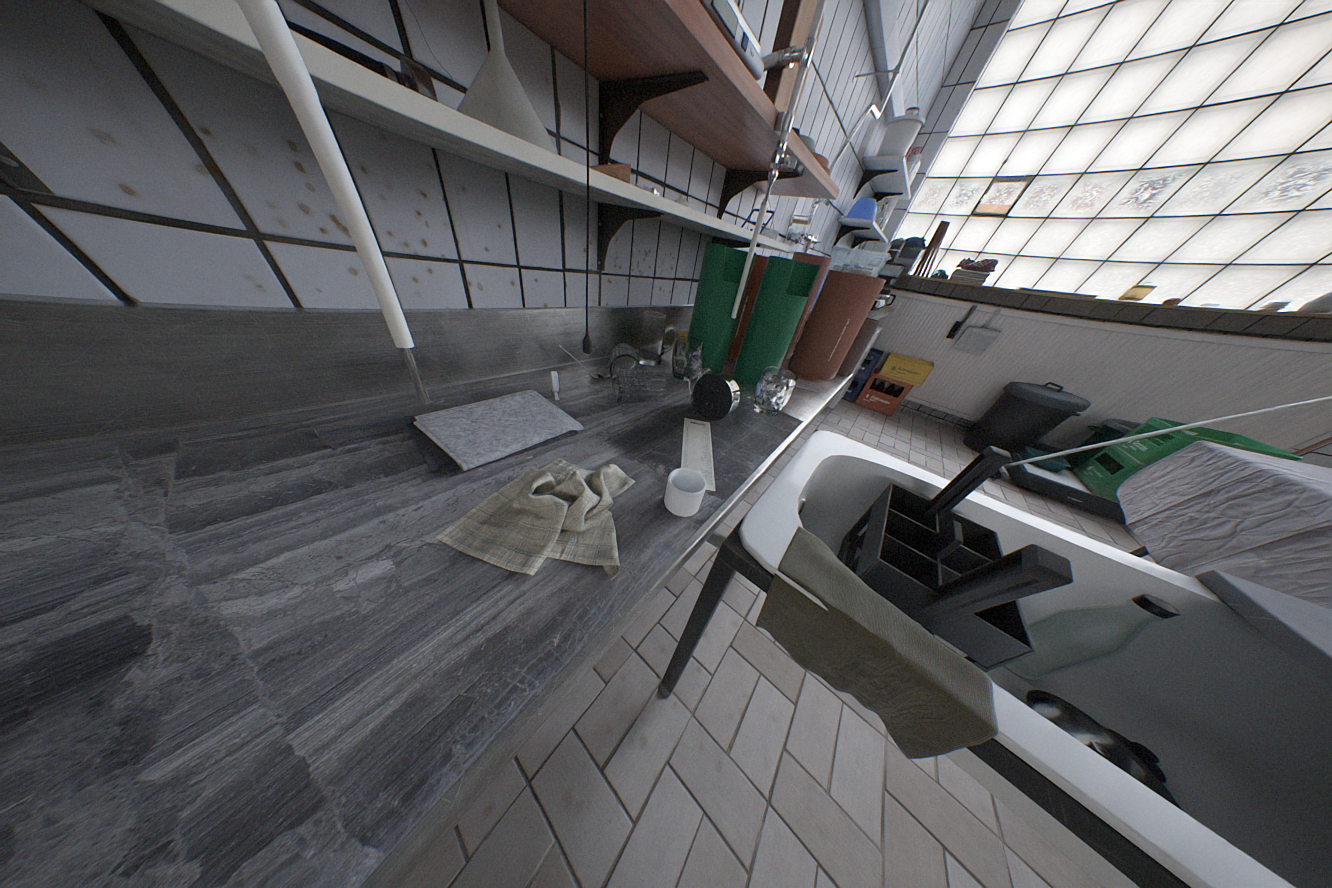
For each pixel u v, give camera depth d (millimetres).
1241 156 2190
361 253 290
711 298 919
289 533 353
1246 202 2222
